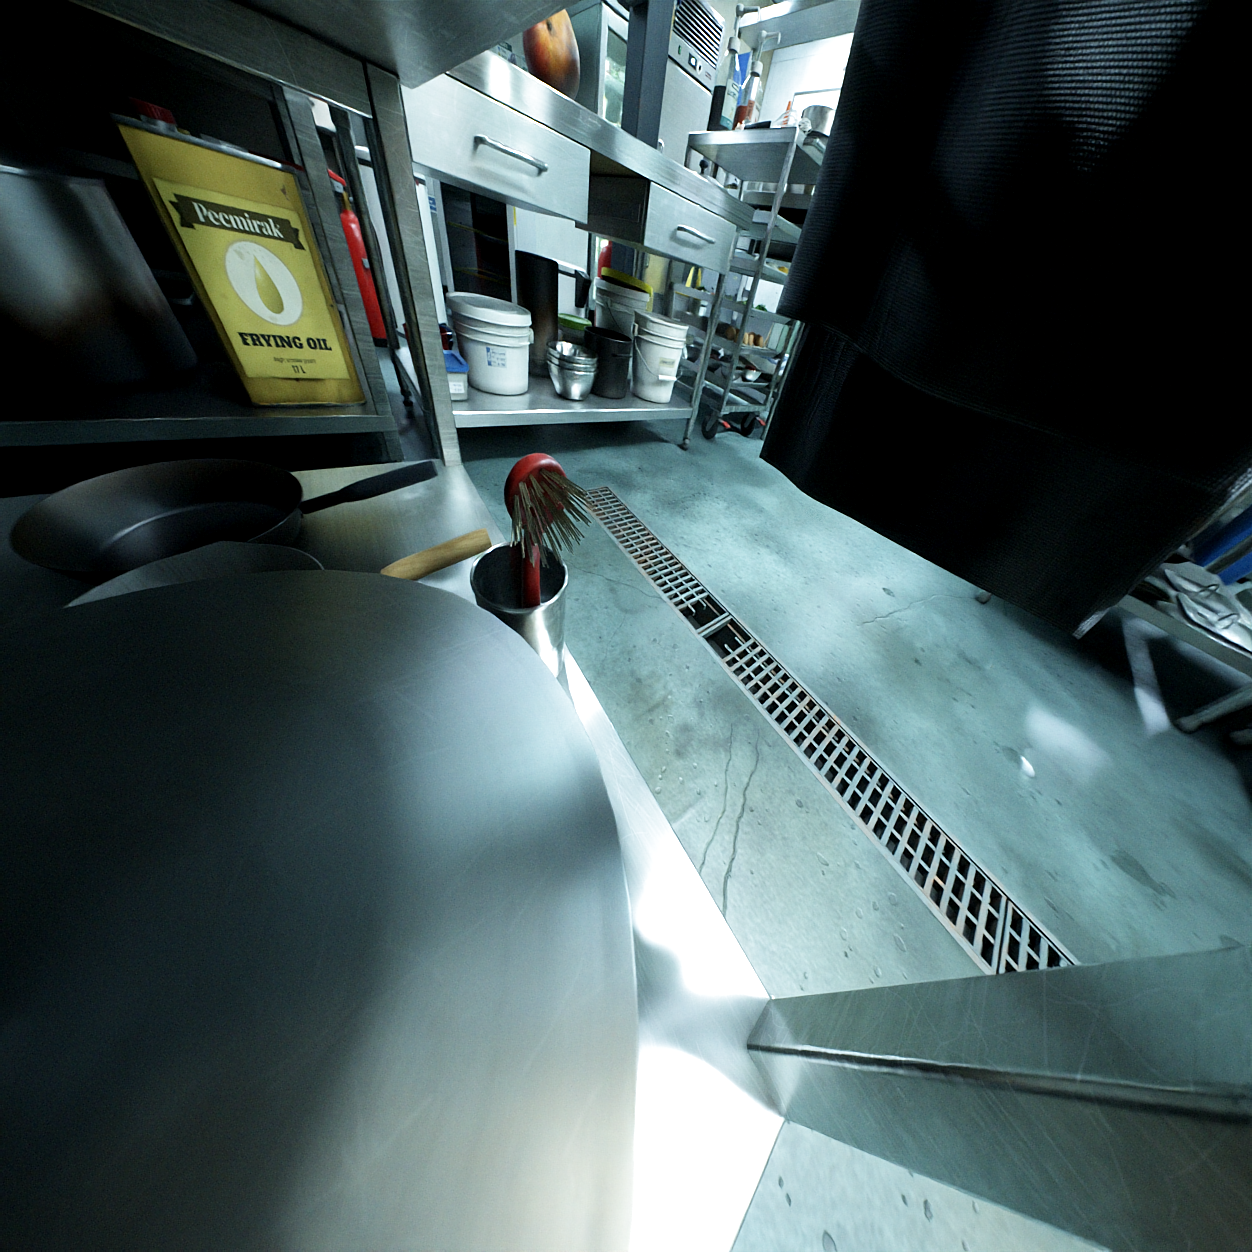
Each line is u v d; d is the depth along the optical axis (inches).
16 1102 2.33
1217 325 3.70
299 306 27.34
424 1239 2.46
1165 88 3.53
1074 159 3.95
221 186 22.61
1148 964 3.60
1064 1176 3.72
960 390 5.29
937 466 6.58
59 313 23.05
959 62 4.72
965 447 6.16
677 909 11.12
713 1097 8.68
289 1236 2.28
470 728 4.99
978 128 4.51
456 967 3.33
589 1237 2.76
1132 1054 3.24
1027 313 4.56
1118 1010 3.54
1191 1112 2.83
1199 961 3.30
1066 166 4.00
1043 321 4.53
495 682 5.76
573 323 52.50
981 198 4.55
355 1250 2.34
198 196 22.25
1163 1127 2.98
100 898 3.00
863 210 5.84
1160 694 39.65
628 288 52.77
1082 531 5.35
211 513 18.37
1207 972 3.21
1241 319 3.58
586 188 31.63
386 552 19.30
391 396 51.37
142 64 40.41
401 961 3.21
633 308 54.76
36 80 37.56
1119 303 4.20
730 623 33.31
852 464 7.70
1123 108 3.68
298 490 18.79
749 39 62.45
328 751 4.20
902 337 5.67
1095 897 21.60
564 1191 2.83
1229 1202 2.78
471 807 4.28
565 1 7.95
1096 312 4.32
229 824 3.53
